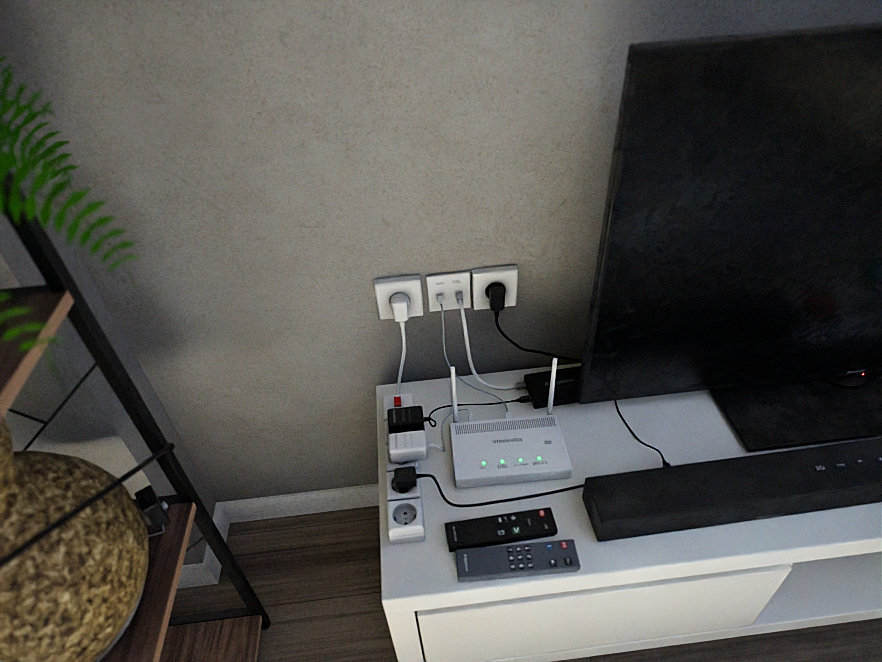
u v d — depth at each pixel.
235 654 1.181
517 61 0.838
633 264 0.874
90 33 0.761
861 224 0.869
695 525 0.909
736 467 0.932
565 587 0.891
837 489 0.894
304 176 0.919
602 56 0.846
